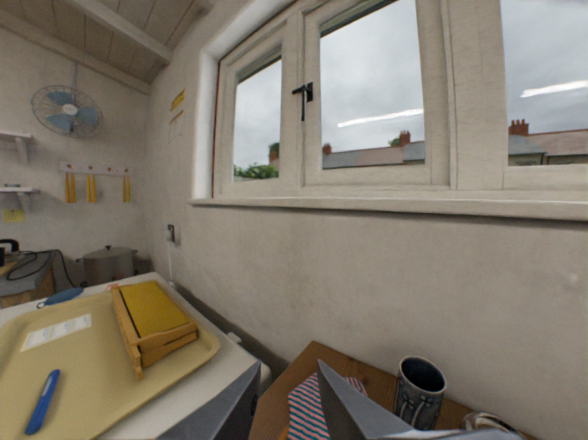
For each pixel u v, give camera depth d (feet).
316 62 1.738
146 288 1.780
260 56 2.252
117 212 3.945
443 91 1.121
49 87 2.796
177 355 1.187
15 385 0.815
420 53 1.202
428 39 1.133
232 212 1.930
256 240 1.725
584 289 0.553
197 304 2.685
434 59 1.128
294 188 1.873
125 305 1.460
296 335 1.504
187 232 2.693
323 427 0.709
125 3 2.218
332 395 0.211
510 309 0.697
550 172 0.821
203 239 2.368
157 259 3.944
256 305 1.794
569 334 0.577
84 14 2.328
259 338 1.807
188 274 2.793
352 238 1.184
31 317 1.328
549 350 0.613
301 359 1.147
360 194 1.483
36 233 2.825
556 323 0.602
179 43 2.911
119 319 1.296
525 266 0.665
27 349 1.050
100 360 1.054
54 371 0.888
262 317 1.753
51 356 1.026
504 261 0.712
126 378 0.958
